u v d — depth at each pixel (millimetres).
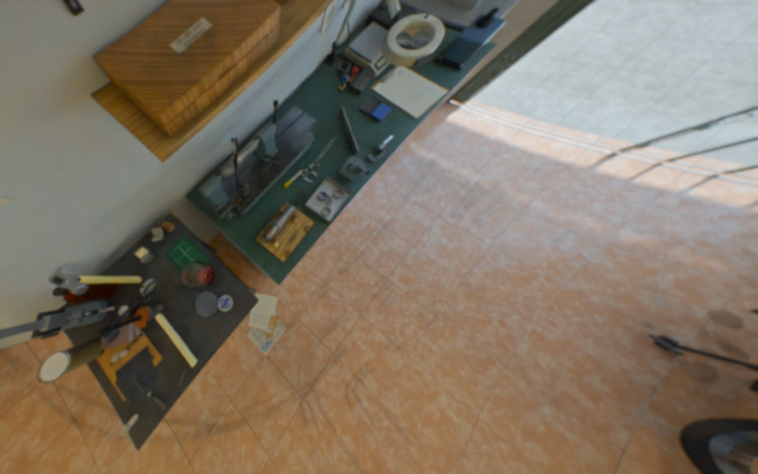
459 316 1601
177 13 480
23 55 421
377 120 1095
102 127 563
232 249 1803
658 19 2203
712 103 1979
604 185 1845
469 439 1426
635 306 1620
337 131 1095
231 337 1602
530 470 1403
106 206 735
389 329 1583
